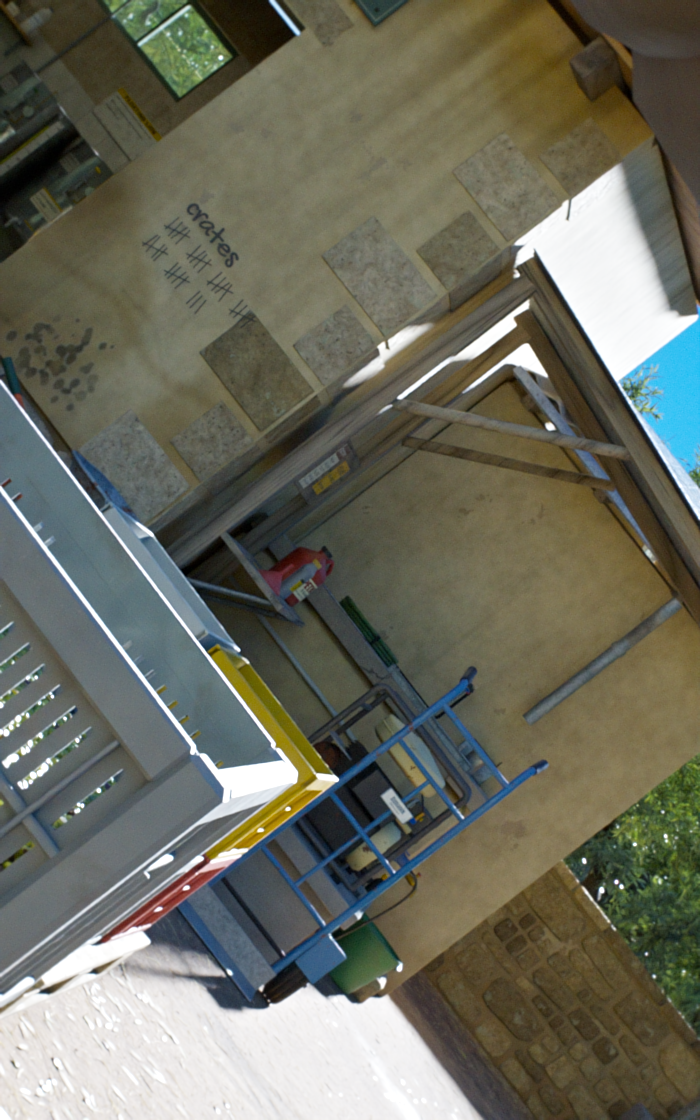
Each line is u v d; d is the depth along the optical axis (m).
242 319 7.627
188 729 3.878
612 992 12.980
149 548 5.295
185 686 3.884
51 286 7.682
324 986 8.692
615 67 7.398
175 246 7.668
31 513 3.920
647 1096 12.894
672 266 10.763
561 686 10.082
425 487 10.319
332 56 7.692
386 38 7.687
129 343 7.649
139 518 7.585
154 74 13.676
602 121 7.614
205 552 8.883
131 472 7.599
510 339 8.738
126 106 13.587
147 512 7.584
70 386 7.648
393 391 7.838
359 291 7.606
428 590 10.277
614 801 10.141
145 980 5.695
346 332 7.596
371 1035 8.941
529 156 7.620
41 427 7.647
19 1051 4.175
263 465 8.095
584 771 10.162
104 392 7.639
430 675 10.242
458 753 8.879
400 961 9.196
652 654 10.189
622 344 12.120
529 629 10.233
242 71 13.573
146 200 7.688
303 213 7.651
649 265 10.222
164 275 7.661
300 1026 7.453
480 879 10.148
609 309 10.610
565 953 13.018
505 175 7.611
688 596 8.624
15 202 13.017
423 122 7.653
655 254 10.049
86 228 7.692
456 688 7.158
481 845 10.161
